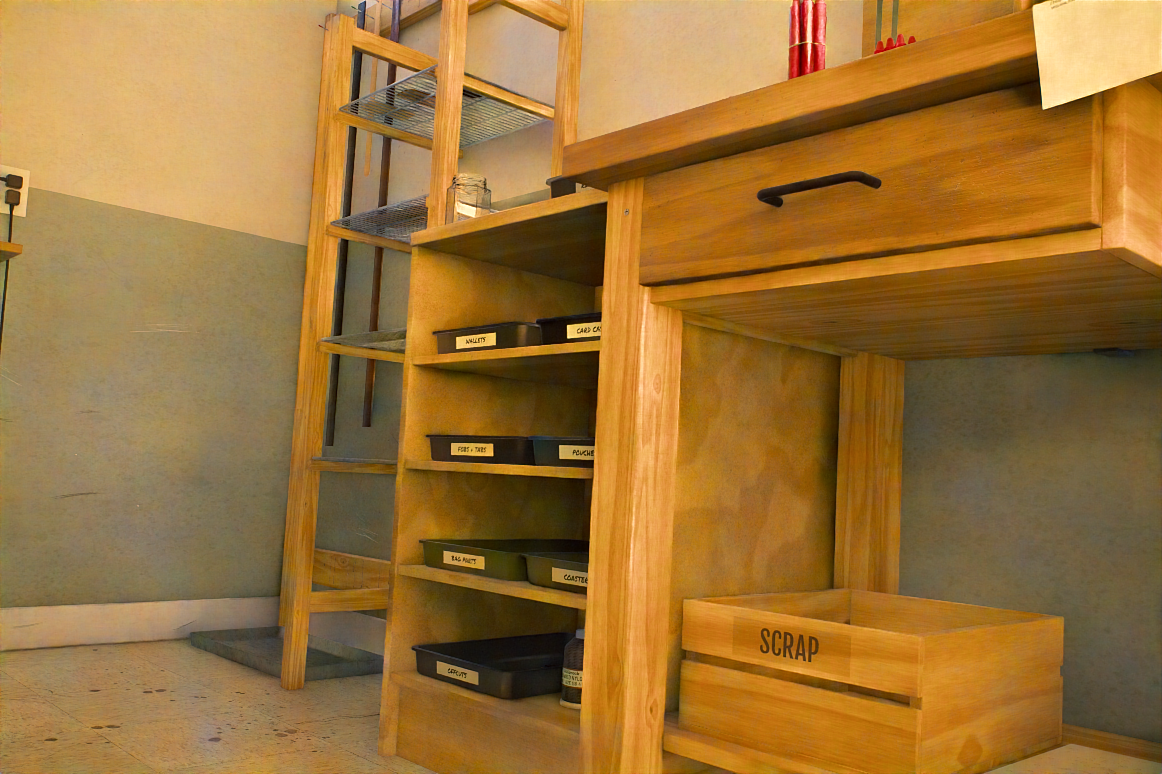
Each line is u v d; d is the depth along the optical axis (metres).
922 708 0.997
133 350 2.657
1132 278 0.913
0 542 2.435
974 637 1.077
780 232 1.024
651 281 1.149
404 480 1.763
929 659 1.009
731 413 1.454
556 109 2.193
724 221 1.079
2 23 2.466
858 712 1.035
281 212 2.950
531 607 1.951
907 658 1.003
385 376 2.689
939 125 0.908
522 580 1.596
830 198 0.984
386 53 2.398
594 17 2.217
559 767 1.443
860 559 1.507
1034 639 1.183
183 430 2.741
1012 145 0.857
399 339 2.166
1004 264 0.885
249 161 2.888
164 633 2.677
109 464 2.609
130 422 2.647
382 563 2.541
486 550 1.611
